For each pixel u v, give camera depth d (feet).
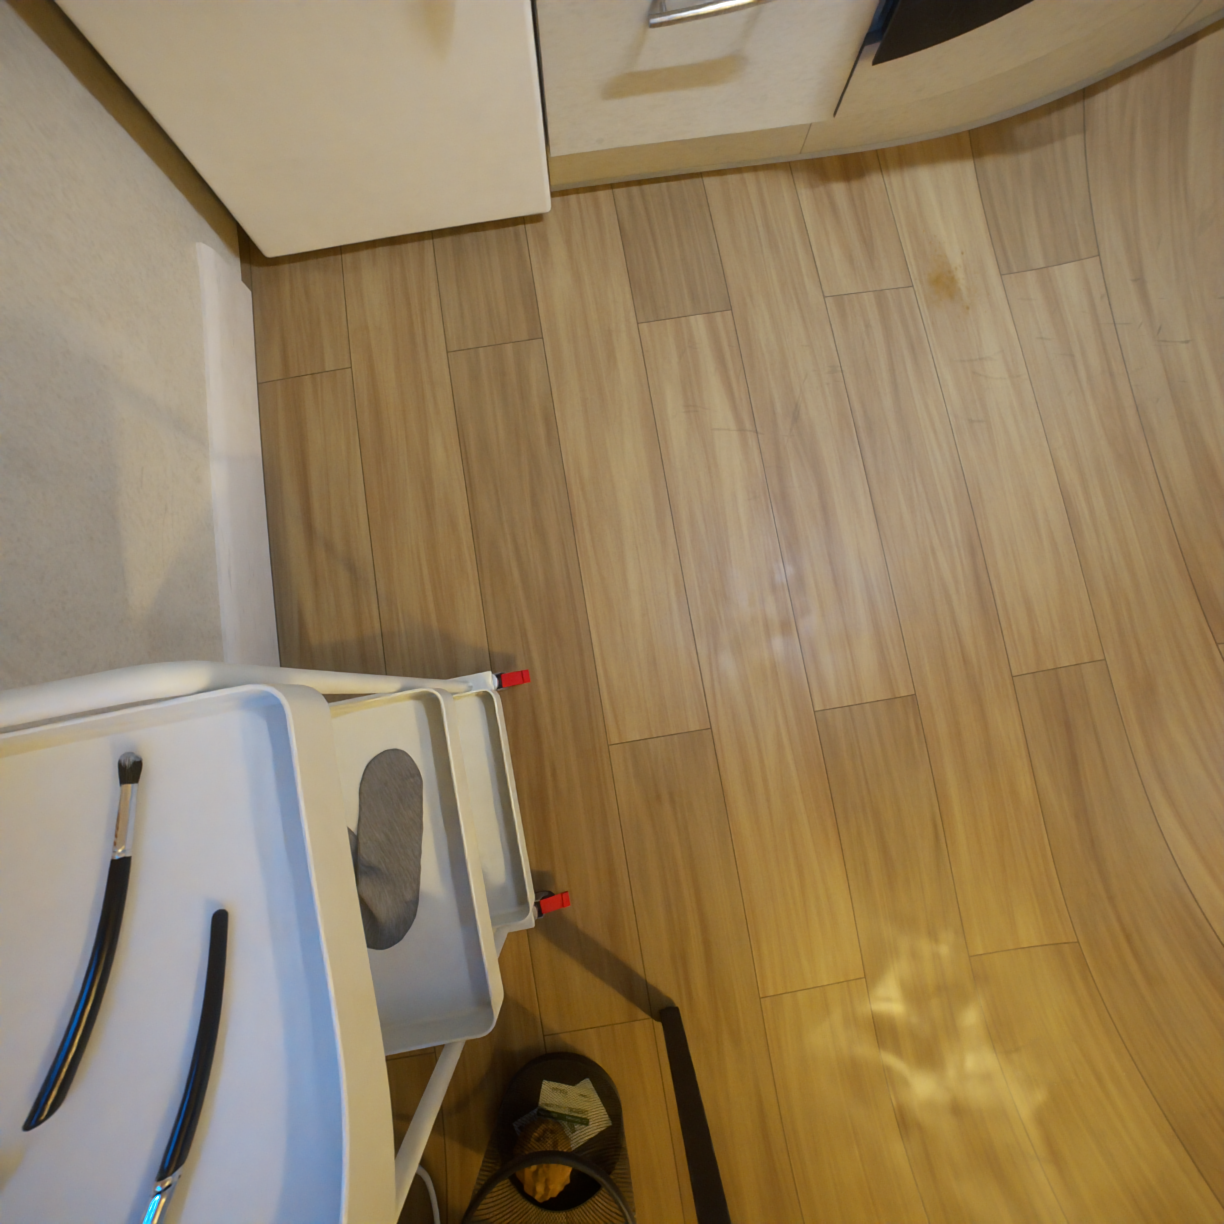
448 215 3.799
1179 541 3.774
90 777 1.226
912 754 3.596
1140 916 3.482
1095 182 4.093
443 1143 3.306
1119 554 3.762
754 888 3.493
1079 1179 3.330
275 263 4.006
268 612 3.620
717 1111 3.331
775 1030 3.389
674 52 3.071
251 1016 1.167
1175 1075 3.395
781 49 3.163
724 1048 3.375
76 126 2.929
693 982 3.424
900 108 3.885
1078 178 4.098
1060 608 3.715
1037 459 3.843
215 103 2.971
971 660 3.671
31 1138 1.153
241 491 3.520
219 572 3.260
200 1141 1.145
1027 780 3.577
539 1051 3.370
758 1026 3.391
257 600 3.517
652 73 3.151
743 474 3.821
